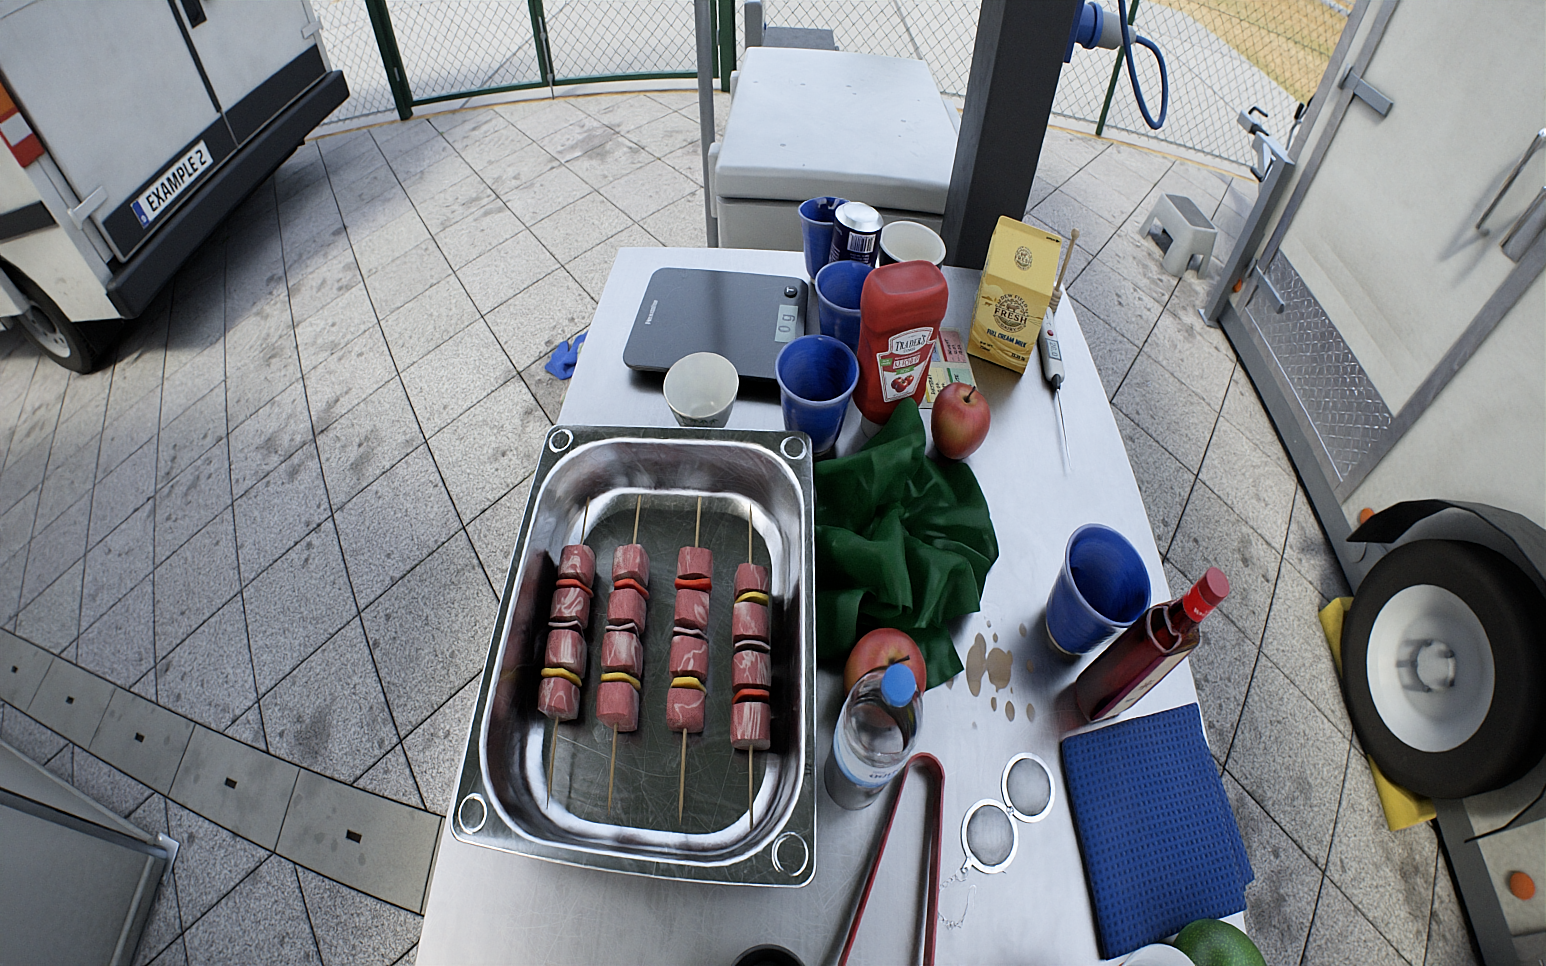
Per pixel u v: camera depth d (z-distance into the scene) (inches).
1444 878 35.52
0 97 43.19
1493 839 31.57
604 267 89.65
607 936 14.06
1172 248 91.51
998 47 24.92
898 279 19.31
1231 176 123.41
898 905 14.54
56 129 51.46
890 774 12.69
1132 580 17.02
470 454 68.56
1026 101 26.47
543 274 89.22
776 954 12.76
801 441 20.50
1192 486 66.03
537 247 93.85
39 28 45.88
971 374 26.13
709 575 19.11
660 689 18.18
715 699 18.02
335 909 39.47
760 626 17.94
